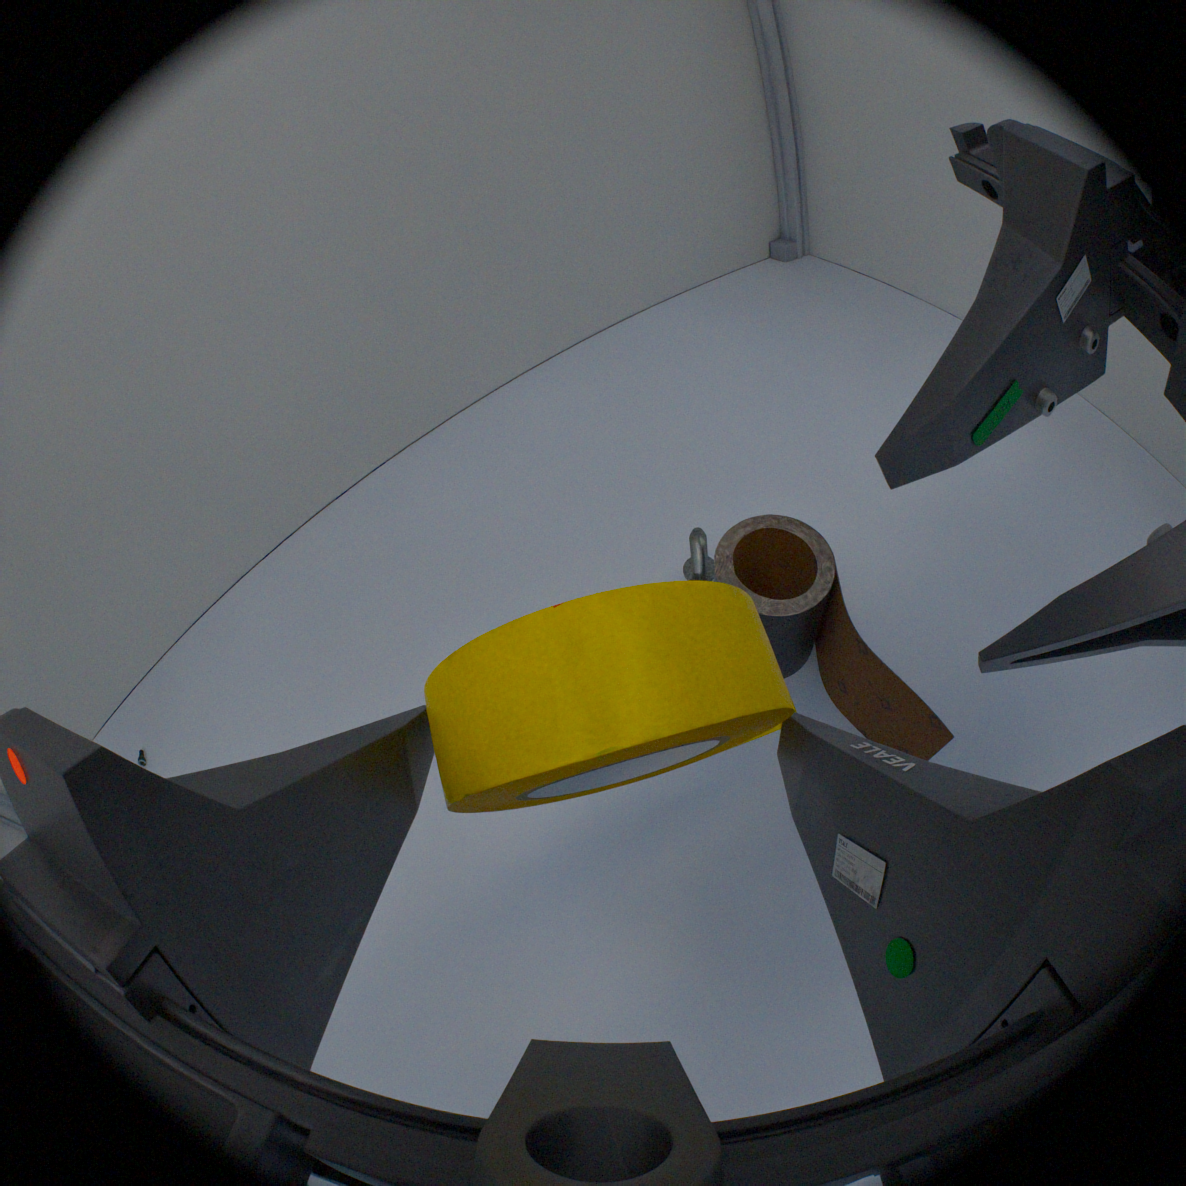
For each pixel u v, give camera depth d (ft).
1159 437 0.882
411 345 1.347
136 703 1.227
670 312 1.723
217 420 1.083
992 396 0.219
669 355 1.554
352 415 1.367
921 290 1.564
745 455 1.246
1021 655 0.175
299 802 0.186
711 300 1.737
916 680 0.852
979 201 1.020
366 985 0.706
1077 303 0.169
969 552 0.966
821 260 1.871
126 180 0.470
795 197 1.636
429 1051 0.617
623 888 0.771
